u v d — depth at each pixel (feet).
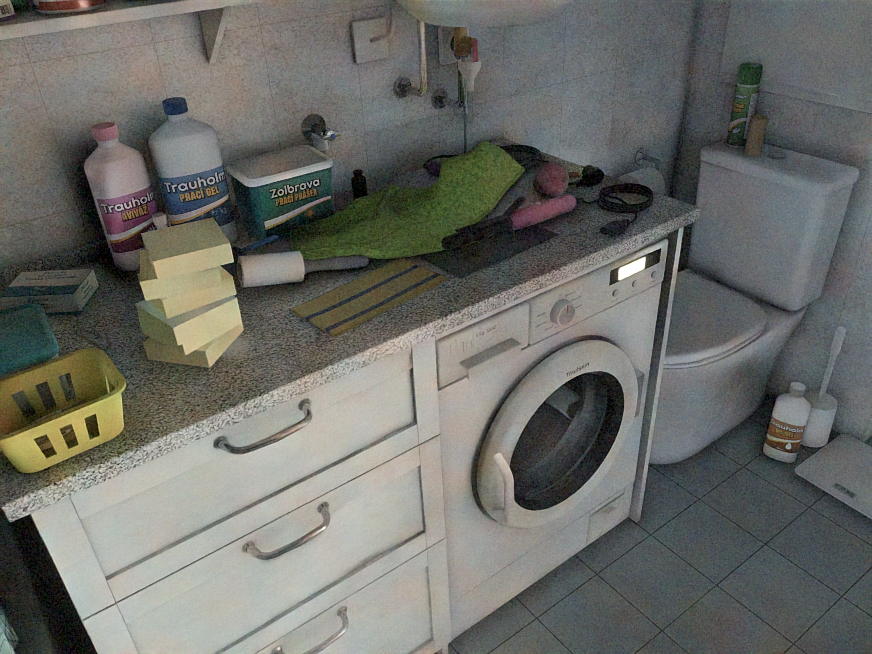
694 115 7.274
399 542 4.397
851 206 6.335
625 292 4.858
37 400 3.087
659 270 4.994
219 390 3.286
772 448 6.900
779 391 7.617
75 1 3.512
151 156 4.433
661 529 6.293
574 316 4.627
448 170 5.028
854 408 6.991
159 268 3.165
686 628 5.486
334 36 4.816
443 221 4.549
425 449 4.140
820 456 6.847
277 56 4.643
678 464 6.947
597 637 5.454
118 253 4.226
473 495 4.801
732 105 6.904
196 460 3.226
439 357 4.036
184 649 3.695
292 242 4.514
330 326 3.680
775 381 7.614
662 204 4.800
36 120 3.989
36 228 4.214
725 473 6.822
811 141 6.417
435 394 3.996
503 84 5.835
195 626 3.675
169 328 3.245
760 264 6.590
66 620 5.457
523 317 4.327
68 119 4.081
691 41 6.994
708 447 7.126
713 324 6.203
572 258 4.214
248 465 3.448
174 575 3.422
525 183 5.206
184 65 4.330
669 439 6.739
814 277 6.447
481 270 4.135
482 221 4.325
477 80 5.665
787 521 6.309
